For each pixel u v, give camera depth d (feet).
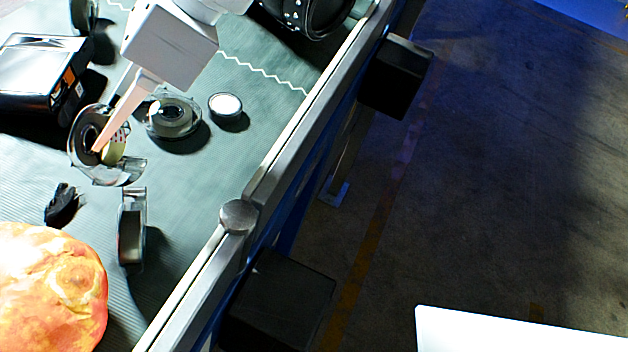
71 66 2.089
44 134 1.995
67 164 1.934
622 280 5.786
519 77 7.996
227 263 1.502
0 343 1.211
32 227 1.478
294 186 2.160
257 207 1.689
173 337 1.324
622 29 10.031
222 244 1.533
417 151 6.312
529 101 7.636
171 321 1.349
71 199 1.813
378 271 5.048
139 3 1.511
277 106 2.426
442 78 7.454
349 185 5.676
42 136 1.987
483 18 8.941
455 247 5.487
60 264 1.378
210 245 1.514
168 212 1.910
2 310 1.249
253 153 2.201
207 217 1.938
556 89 8.042
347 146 4.883
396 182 5.882
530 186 6.419
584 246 5.980
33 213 1.774
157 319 1.337
